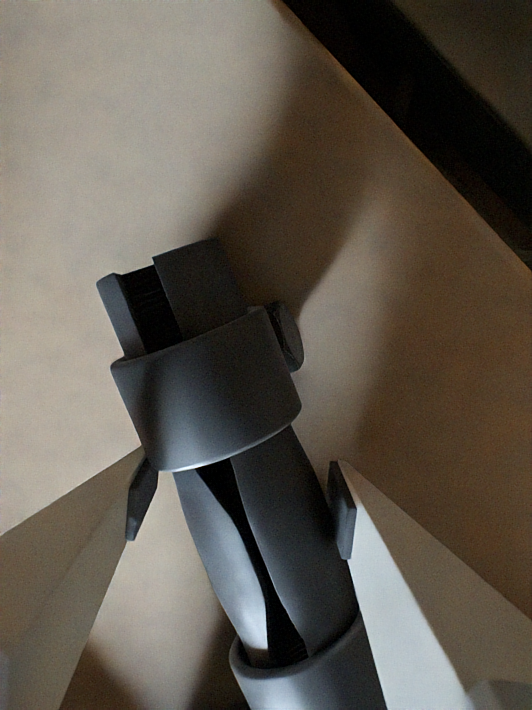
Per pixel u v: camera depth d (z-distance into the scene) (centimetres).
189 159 18.0
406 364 18.0
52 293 19.7
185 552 20.6
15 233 19.5
